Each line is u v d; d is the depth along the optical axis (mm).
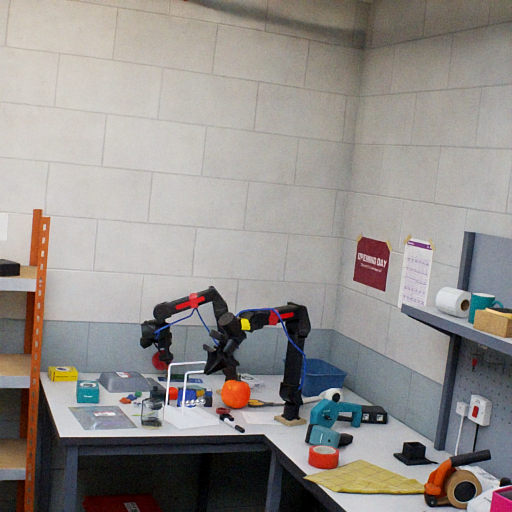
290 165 3655
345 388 3655
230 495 3779
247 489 3808
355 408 3060
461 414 2779
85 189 3331
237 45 3484
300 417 3088
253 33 3503
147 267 3476
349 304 3706
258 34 3512
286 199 3671
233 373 3297
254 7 3487
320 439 2789
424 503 2383
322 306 3816
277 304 3728
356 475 2568
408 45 3337
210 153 3509
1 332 3282
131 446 2746
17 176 3220
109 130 3333
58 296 3350
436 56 3132
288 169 3654
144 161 3406
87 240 3363
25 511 3057
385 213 3447
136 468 3585
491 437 2651
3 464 3049
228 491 3772
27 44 3160
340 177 3756
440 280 3027
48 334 3356
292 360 2999
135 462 3579
